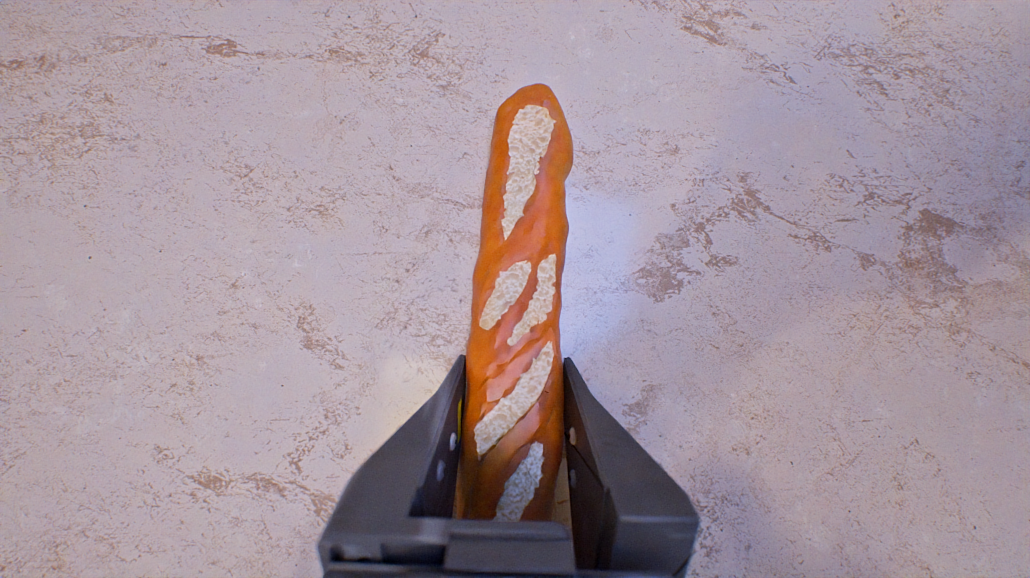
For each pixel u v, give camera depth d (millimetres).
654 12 205
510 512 146
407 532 92
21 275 178
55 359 173
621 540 99
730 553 169
